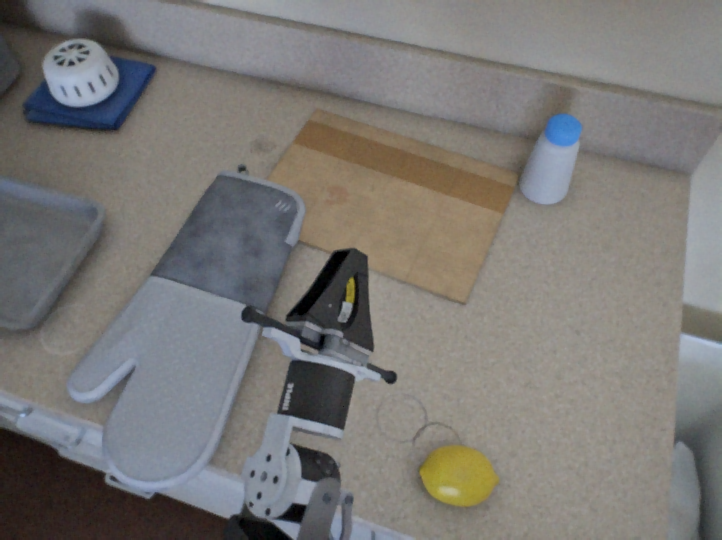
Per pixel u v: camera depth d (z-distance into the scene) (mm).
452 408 627
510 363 652
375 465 599
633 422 616
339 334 484
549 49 722
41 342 677
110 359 640
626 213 754
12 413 745
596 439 607
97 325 687
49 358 667
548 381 641
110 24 905
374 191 775
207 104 872
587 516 570
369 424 620
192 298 673
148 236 751
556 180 729
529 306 688
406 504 579
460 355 658
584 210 758
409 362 655
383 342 668
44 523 1426
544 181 733
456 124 840
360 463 600
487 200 763
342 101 869
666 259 717
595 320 677
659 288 697
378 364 655
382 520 572
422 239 734
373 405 631
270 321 459
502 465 596
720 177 794
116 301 703
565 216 753
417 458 601
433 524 569
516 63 753
